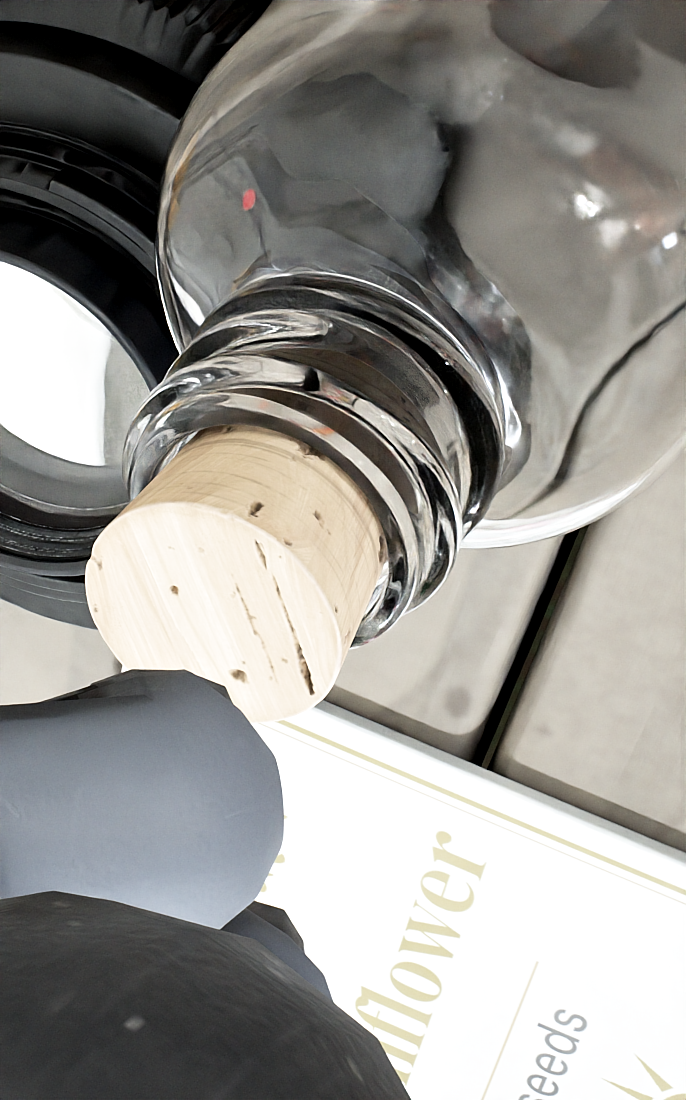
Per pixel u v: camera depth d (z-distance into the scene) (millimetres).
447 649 277
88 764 100
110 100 228
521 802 282
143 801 100
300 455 144
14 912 56
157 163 230
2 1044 51
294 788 294
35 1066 51
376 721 287
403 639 279
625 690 270
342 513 142
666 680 267
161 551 141
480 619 273
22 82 231
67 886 99
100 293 230
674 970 287
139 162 231
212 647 144
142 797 100
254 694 144
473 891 292
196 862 101
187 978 54
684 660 265
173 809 100
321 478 143
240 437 145
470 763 284
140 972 53
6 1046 51
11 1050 51
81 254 232
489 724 293
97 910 57
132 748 101
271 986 55
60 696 105
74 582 254
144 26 231
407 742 285
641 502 256
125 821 100
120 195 231
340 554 141
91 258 232
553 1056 302
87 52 230
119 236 229
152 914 58
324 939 307
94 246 233
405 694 283
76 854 99
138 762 100
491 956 297
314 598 139
